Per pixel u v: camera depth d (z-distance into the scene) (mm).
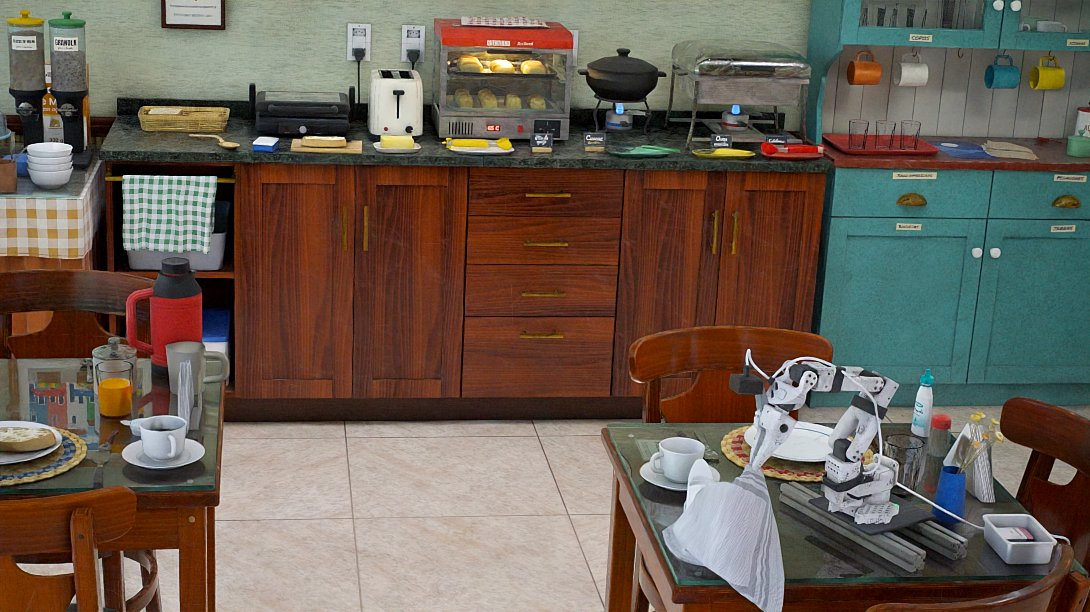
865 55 5670
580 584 4257
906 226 5443
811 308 5328
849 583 2569
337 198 4991
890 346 5570
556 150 5152
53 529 2496
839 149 5447
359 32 5429
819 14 5515
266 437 5112
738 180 5166
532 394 5270
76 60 4978
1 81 5305
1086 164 5461
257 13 5364
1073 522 3034
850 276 5474
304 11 5384
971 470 2908
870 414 2635
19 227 4698
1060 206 5482
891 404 5660
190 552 2827
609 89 5238
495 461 5019
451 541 4464
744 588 2521
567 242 5099
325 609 4058
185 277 3242
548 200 5092
